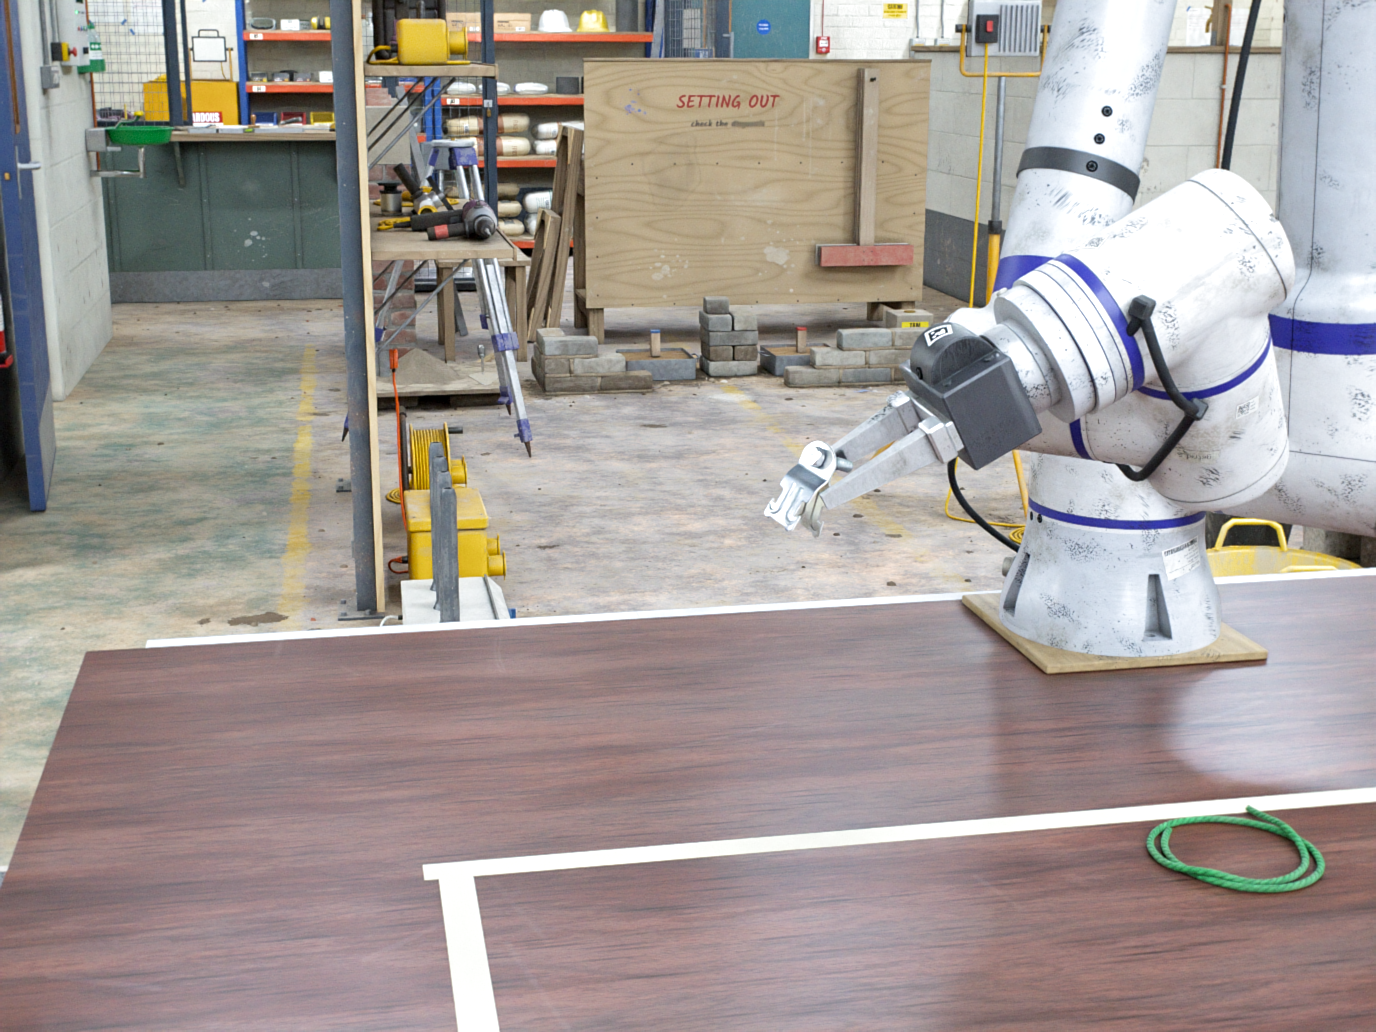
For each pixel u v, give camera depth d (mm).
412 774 1321
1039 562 1599
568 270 11199
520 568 4802
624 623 1668
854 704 1465
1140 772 1329
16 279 5168
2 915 1104
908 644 1612
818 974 1038
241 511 5379
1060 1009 1001
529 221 11877
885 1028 981
